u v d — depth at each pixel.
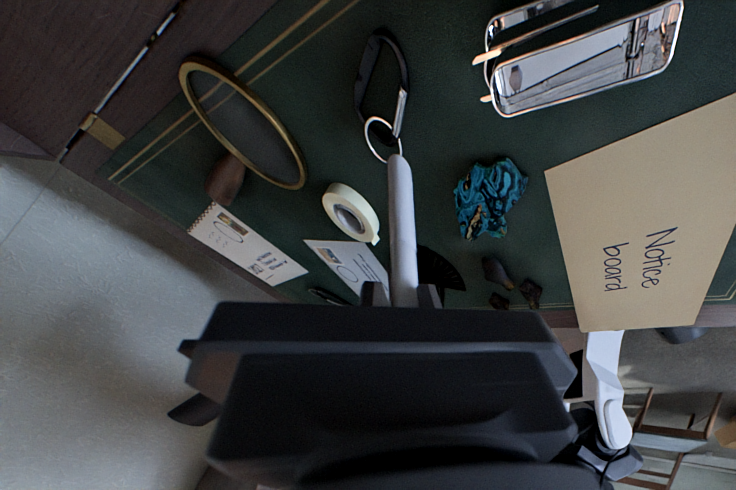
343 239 0.341
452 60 0.167
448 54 0.165
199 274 0.640
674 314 0.331
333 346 0.061
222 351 0.056
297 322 0.062
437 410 0.057
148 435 0.654
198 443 0.738
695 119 0.166
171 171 0.300
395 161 0.128
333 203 0.275
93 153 0.302
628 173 0.202
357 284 0.430
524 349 0.074
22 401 0.503
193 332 0.662
